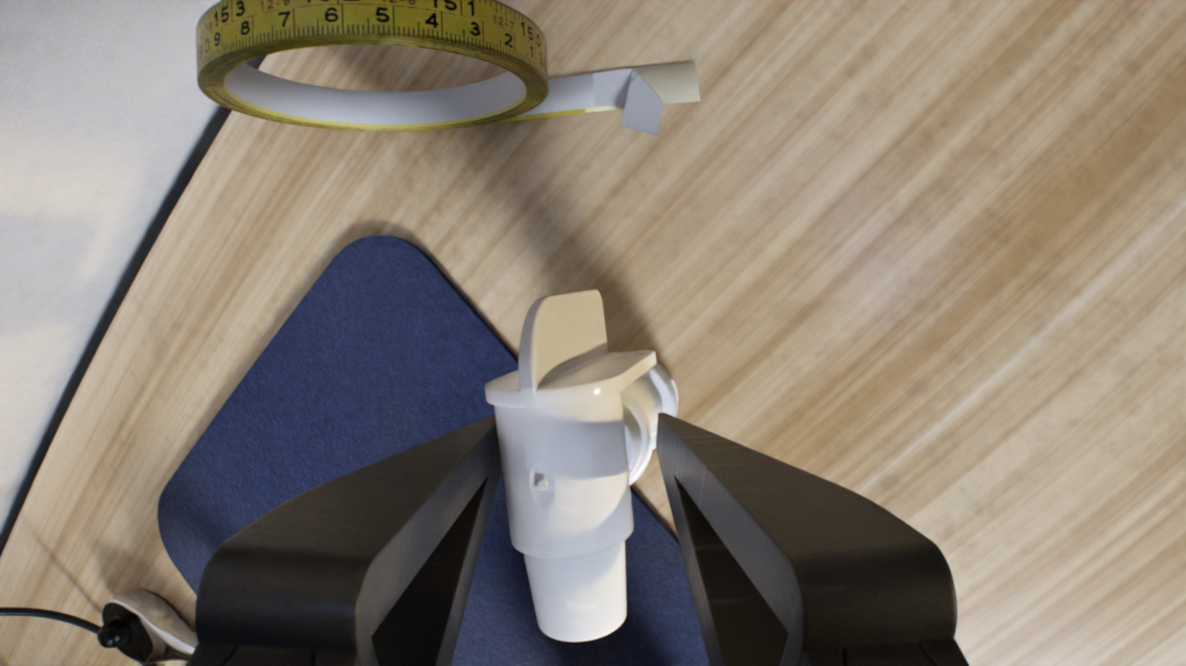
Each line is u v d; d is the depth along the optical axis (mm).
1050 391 165
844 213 176
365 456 228
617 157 192
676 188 188
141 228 261
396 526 79
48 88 184
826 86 173
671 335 194
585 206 197
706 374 192
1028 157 160
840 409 182
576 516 120
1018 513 171
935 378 174
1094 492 164
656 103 186
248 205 235
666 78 185
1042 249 162
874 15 167
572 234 199
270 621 66
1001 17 157
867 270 176
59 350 274
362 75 214
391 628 101
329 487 91
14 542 316
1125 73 150
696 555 114
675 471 128
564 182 198
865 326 178
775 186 180
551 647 216
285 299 235
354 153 219
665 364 196
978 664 178
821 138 175
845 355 180
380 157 216
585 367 140
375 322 220
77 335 276
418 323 215
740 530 89
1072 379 163
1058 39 154
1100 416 162
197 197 243
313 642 66
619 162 192
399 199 216
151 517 274
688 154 186
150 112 222
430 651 98
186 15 204
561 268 202
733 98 181
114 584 290
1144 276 155
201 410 255
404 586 81
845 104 172
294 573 68
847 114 172
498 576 218
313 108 186
